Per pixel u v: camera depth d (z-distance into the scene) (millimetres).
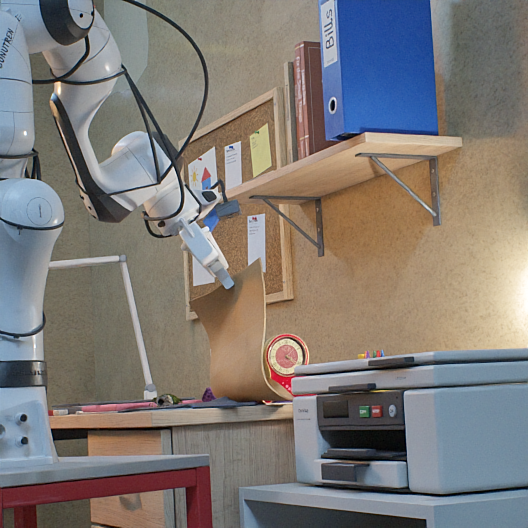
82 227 4416
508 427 1737
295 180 2658
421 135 2349
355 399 1884
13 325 1753
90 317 4398
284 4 3049
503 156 2273
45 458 1723
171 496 2084
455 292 2414
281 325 3083
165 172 2182
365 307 2719
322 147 2539
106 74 2039
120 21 4109
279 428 2179
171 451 2092
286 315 3058
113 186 2166
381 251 2657
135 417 2135
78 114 2067
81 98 2049
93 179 2150
